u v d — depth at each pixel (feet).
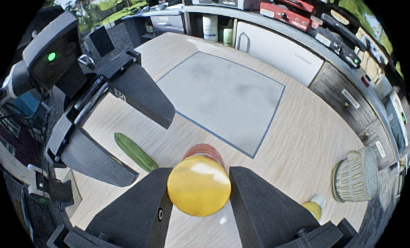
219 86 1.233
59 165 0.199
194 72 1.358
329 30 0.789
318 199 0.589
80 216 0.644
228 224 0.695
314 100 1.140
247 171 0.287
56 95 0.192
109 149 0.981
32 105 2.813
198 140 0.988
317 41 1.047
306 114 1.053
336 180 0.657
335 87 1.162
